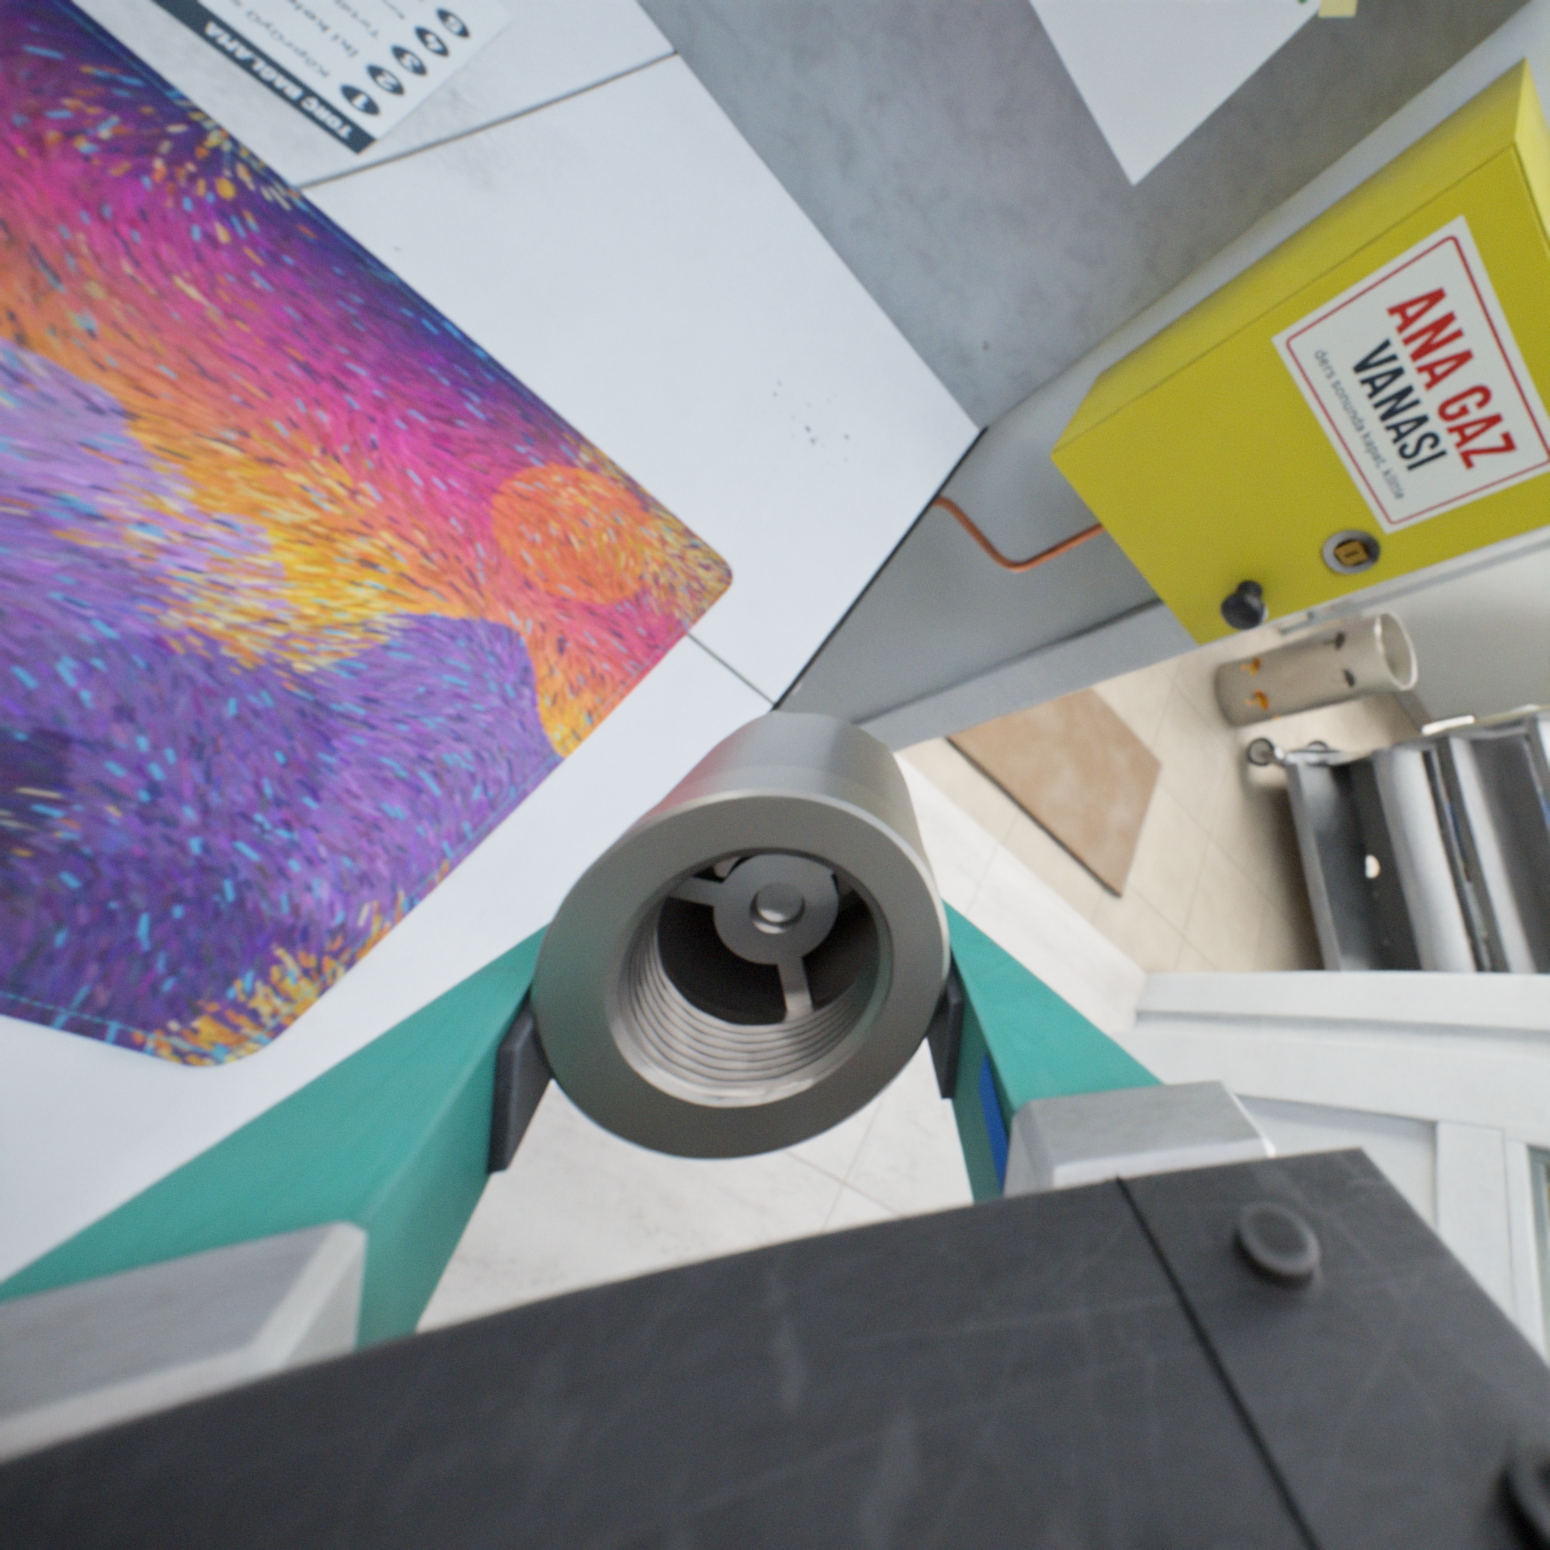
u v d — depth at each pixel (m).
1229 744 2.373
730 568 0.517
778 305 0.597
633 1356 0.054
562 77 0.528
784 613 0.538
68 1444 0.051
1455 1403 0.057
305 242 0.416
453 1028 0.097
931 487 0.662
